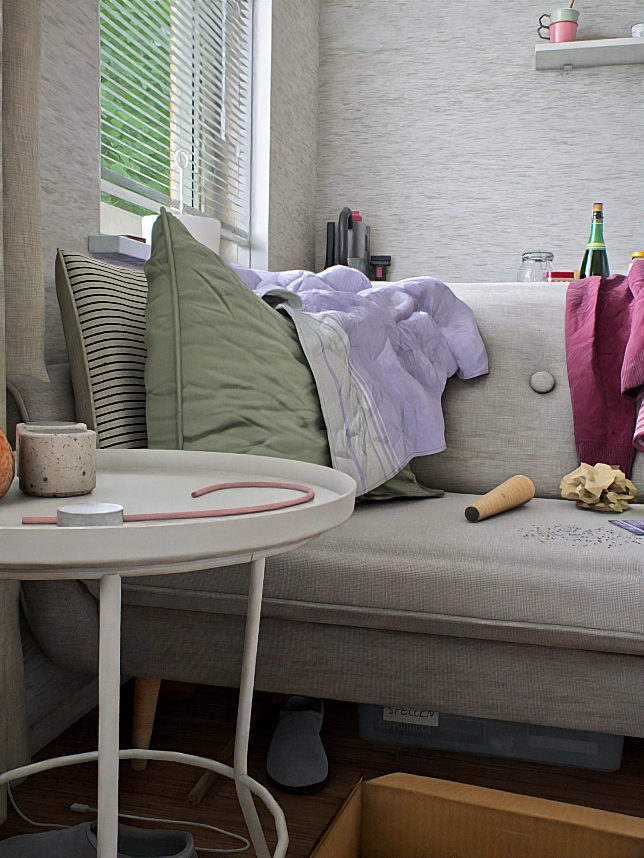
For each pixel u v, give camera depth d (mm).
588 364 1468
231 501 796
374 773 1334
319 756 1293
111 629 574
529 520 1148
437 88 2845
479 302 1615
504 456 1455
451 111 2840
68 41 1400
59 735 1443
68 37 1399
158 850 1074
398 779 862
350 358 1244
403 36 2858
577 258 2781
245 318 1123
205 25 2138
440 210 2873
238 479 938
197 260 1141
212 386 1114
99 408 1179
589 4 2716
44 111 1340
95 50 1484
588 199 2759
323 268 2983
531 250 2813
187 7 2033
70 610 1208
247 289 1142
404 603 1034
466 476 1454
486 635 1038
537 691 1092
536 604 992
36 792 1258
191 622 1191
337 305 1328
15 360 1139
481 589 1001
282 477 917
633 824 801
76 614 1210
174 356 1132
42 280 1162
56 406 1173
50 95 1355
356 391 1211
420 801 796
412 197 2891
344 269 1591
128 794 1256
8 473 743
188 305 1133
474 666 1103
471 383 1531
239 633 1176
